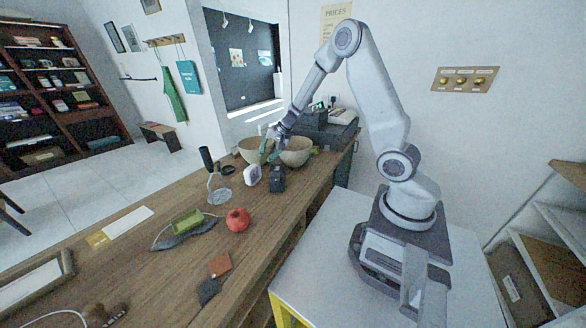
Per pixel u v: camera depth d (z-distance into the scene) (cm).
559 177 88.3
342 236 61.7
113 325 34.6
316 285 48.5
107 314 34.2
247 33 559.5
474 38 84.4
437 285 22.0
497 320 40.9
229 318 37.2
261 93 682.6
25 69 234.8
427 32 91.7
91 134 318.3
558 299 76.5
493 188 107.7
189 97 237.3
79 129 304.7
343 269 52.0
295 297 46.1
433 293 21.3
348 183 164.0
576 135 81.8
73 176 249.8
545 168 92.1
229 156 94.0
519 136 91.7
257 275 43.6
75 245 50.6
